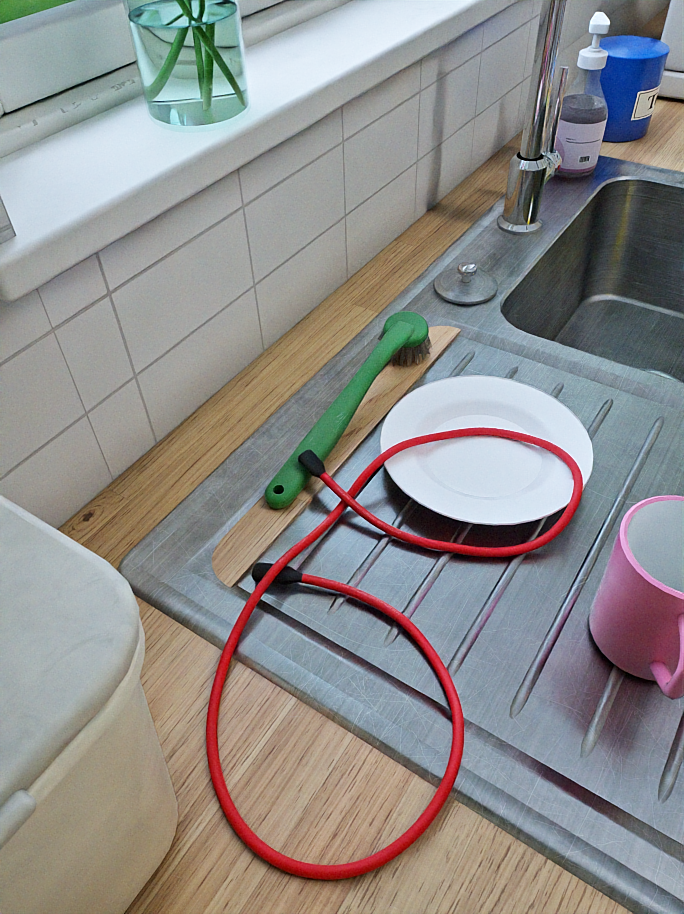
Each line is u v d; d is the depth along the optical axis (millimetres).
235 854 379
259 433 602
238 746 419
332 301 746
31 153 504
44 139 521
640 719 426
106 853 308
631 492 551
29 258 413
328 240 710
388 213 795
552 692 440
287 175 615
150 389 570
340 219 714
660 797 394
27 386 467
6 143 504
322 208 680
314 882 368
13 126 509
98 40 560
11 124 512
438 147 837
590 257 975
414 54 682
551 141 816
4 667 240
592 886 362
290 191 627
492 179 933
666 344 947
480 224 842
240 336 646
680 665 369
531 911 356
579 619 475
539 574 501
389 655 462
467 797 391
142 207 470
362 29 686
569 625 472
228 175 552
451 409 608
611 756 411
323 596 495
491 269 774
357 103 663
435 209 881
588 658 455
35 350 461
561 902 358
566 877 366
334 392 639
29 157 499
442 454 578
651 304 1006
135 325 529
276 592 499
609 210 946
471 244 813
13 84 516
